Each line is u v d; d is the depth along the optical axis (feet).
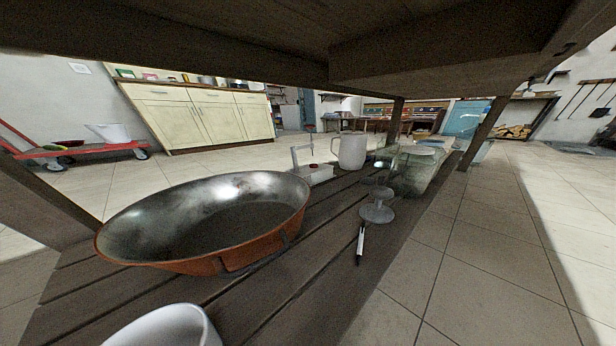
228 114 6.046
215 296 0.813
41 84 4.052
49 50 0.862
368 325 1.105
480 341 1.028
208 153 5.823
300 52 1.700
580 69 6.926
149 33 1.064
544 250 1.709
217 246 1.085
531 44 0.860
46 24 0.831
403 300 1.253
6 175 0.868
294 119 13.349
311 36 1.346
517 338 1.042
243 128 6.609
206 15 1.056
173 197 1.193
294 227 1.017
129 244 0.807
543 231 1.983
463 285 1.362
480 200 2.686
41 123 4.254
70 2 0.851
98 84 4.618
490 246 1.760
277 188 1.579
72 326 0.686
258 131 7.130
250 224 1.299
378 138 9.257
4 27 0.768
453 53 1.057
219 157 5.297
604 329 1.085
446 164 2.850
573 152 5.923
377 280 0.875
